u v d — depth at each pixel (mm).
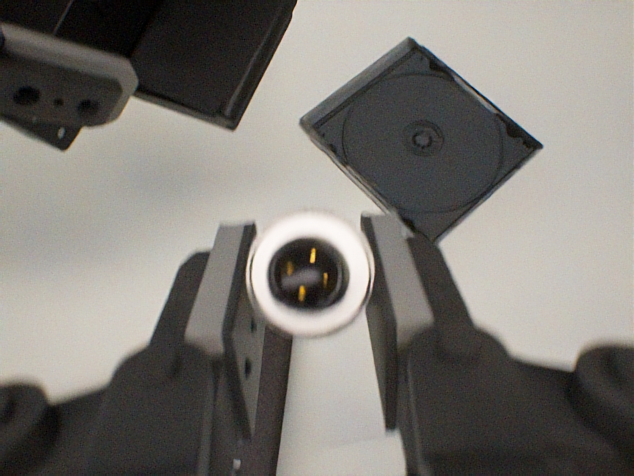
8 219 375
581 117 406
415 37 433
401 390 70
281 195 382
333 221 80
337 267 73
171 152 394
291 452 320
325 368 338
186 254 365
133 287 357
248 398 79
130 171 388
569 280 359
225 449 69
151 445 53
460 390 57
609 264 363
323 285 78
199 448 52
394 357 72
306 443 322
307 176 387
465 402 55
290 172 388
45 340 344
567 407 60
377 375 88
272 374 322
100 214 376
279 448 309
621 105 410
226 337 70
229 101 175
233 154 394
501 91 414
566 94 413
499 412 54
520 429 52
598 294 355
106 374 336
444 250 367
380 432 324
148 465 51
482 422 53
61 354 341
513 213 377
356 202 380
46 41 131
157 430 55
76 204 379
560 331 346
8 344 343
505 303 353
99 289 356
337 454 320
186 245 368
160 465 51
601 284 358
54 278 359
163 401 58
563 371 65
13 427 57
